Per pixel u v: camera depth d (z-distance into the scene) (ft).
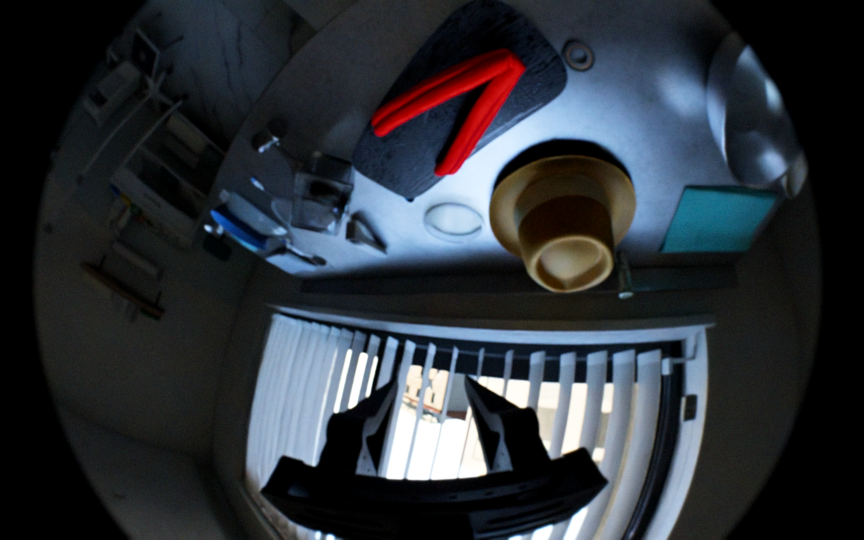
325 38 0.446
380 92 0.682
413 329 2.368
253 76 2.308
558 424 1.421
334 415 0.309
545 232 0.849
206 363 4.188
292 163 0.986
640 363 1.315
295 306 3.340
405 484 0.218
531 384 1.724
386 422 0.419
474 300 2.051
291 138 0.914
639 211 0.855
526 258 1.004
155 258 2.986
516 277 1.795
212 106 2.669
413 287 2.263
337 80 0.628
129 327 2.117
